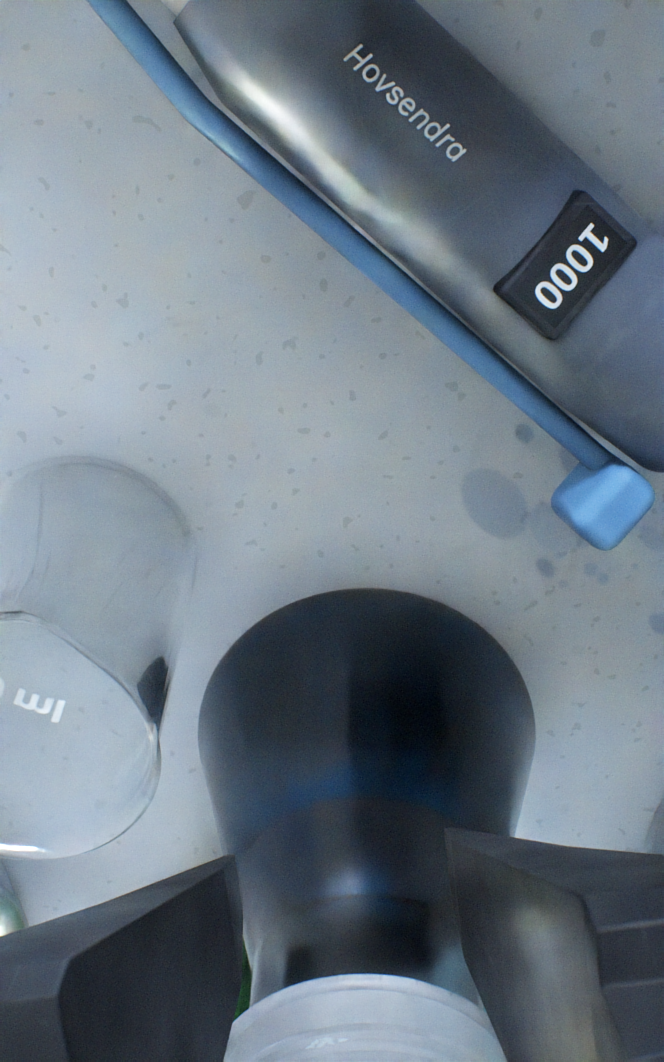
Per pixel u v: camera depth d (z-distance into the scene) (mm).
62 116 208
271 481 240
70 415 234
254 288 221
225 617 255
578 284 188
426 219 186
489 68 203
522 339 197
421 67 179
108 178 212
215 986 171
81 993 125
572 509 212
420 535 245
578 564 247
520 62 202
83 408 233
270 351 227
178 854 286
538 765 272
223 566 249
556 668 259
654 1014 113
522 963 150
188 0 178
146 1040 142
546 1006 142
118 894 293
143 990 143
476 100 182
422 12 183
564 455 236
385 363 227
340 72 176
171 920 155
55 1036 118
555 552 246
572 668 259
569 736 268
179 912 158
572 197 186
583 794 275
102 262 219
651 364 196
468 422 233
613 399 200
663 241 199
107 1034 131
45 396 232
